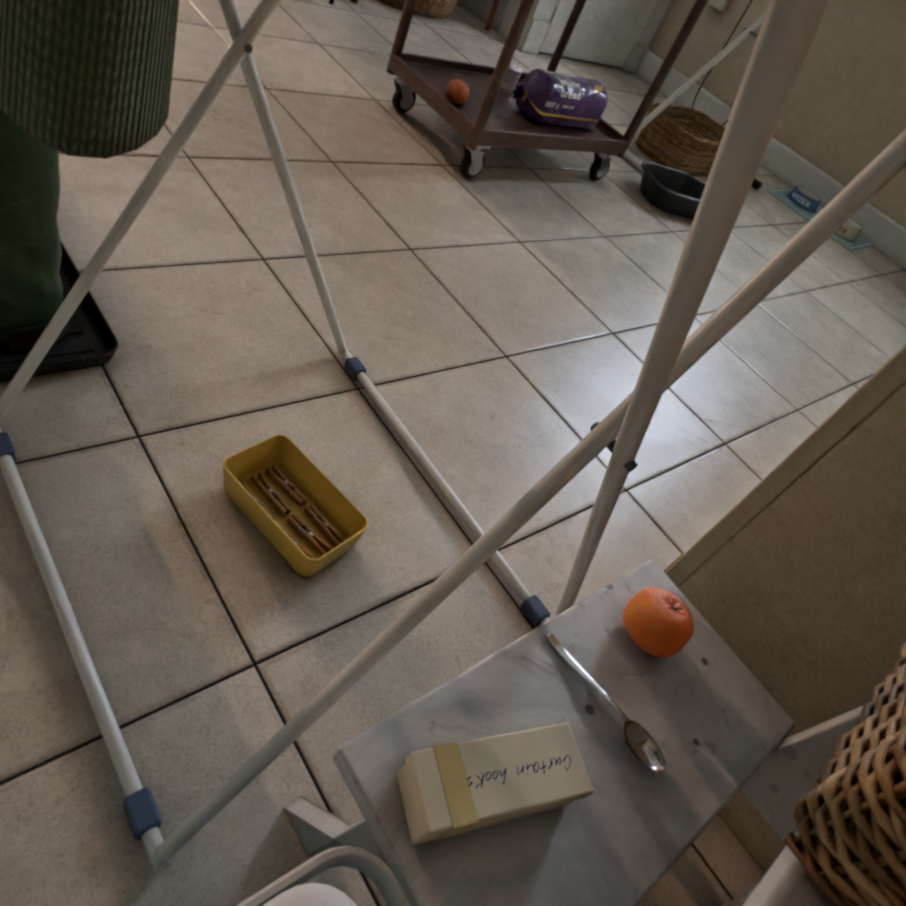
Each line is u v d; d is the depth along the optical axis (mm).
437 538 955
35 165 749
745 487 1314
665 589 624
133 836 603
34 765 613
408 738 492
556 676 572
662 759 544
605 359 1452
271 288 1206
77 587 732
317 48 2101
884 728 258
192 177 1357
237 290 1168
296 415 1019
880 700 296
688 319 296
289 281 1239
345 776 470
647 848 500
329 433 1018
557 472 437
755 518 696
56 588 704
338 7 2461
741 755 585
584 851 482
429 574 909
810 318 2044
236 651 747
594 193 2107
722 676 638
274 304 1178
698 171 2598
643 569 697
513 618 909
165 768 647
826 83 2885
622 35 3272
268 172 1479
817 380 1763
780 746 608
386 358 1188
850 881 250
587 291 1638
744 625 734
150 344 1011
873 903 230
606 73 3272
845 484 620
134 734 657
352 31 2333
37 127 167
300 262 1292
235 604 783
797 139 3019
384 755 478
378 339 1216
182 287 1123
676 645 595
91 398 906
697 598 772
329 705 513
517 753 470
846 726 555
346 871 643
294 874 447
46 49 155
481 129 1692
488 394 1222
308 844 628
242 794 655
